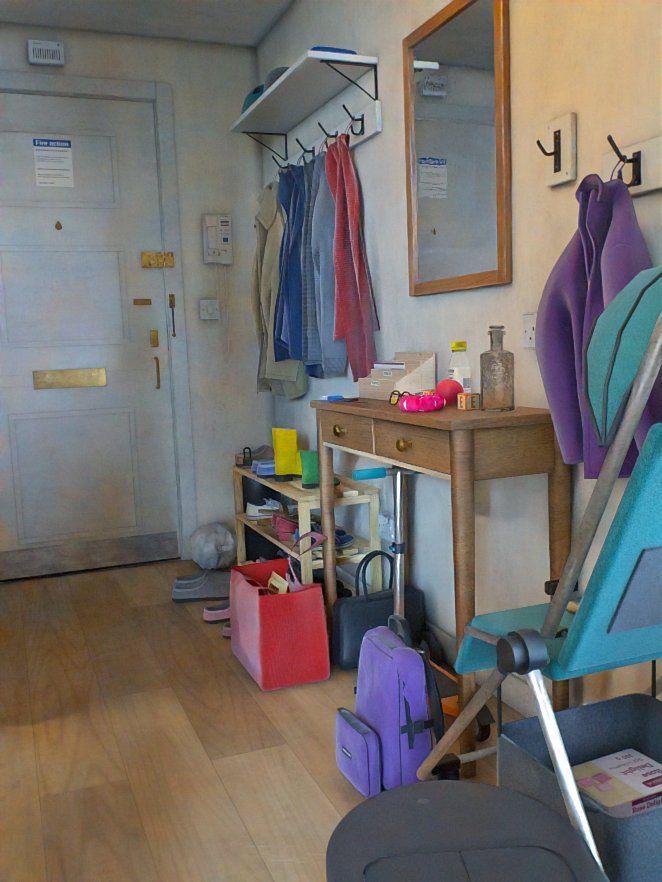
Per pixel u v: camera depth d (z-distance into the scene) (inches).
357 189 105.06
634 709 61.07
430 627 102.20
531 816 34.11
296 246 123.37
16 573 141.95
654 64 62.01
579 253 63.90
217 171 147.72
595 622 47.16
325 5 118.13
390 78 101.48
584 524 44.69
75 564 145.41
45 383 140.49
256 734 82.90
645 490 42.14
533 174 76.68
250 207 150.52
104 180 141.05
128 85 140.24
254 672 95.22
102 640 111.53
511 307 81.63
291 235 123.54
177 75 143.61
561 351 66.82
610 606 46.80
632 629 48.52
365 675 72.04
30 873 62.13
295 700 90.45
